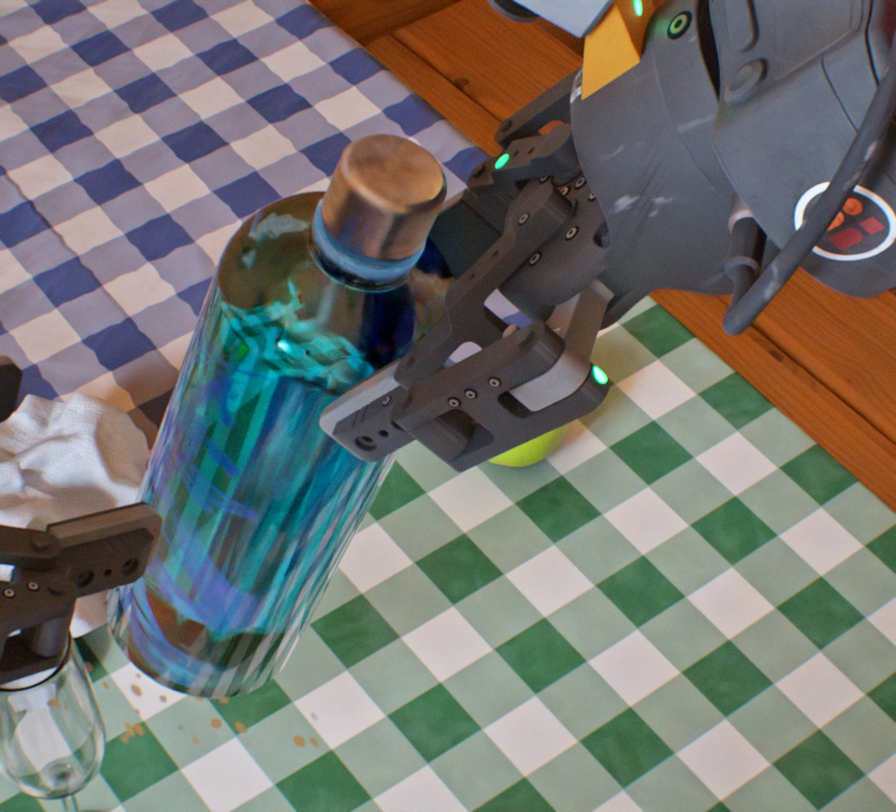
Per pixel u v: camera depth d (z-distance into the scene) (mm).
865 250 394
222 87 1423
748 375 1616
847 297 1684
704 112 423
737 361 1627
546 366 444
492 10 1978
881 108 357
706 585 1105
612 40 435
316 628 1081
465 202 552
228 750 1024
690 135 427
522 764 1020
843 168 363
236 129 1388
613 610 1092
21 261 1289
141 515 511
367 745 1027
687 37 428
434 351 488
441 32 1950
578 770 1017
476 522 1136
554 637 1079
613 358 1231
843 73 371
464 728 1036
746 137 390
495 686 1055
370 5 1971
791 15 397
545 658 1069
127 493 1102
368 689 1053
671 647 1074
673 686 1056
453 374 468
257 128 1389
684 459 1172
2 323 1248
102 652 1067
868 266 399
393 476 1161
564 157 492
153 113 1402
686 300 1678
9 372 553
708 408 1202
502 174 524
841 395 1603
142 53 1454
